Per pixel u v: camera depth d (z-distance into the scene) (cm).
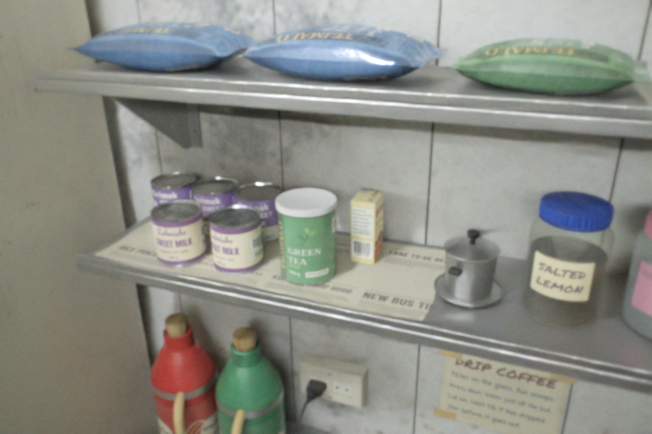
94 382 105.8
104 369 107.9
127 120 103.2
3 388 86.9
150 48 73.8
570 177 78.2
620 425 90.3
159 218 81.6
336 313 72.1
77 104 92.9
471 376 97.0
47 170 89.0
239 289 76.7
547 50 58.4
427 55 66.8
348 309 71.5
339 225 95.2
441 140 82.9
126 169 108.0
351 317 71.5
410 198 88.4
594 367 61.8
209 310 114.6
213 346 118.3
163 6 91.3
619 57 57.6
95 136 97.6
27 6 81.7
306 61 66.4
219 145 97.9
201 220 85.0
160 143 102.5
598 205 65.7
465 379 97.7
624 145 74.1
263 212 88.6
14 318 87.0
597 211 64.2
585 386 89.9
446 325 70.1
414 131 83.9
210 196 90.6
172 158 102.8
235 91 65.2
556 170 78.5
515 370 93.3
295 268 78.1
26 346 89.9
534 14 72.1
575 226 63.7
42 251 90.3
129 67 78.4
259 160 95.9
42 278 91.0
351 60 64.0
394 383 104.1
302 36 67.5
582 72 56.2
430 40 78.0
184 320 103.1
